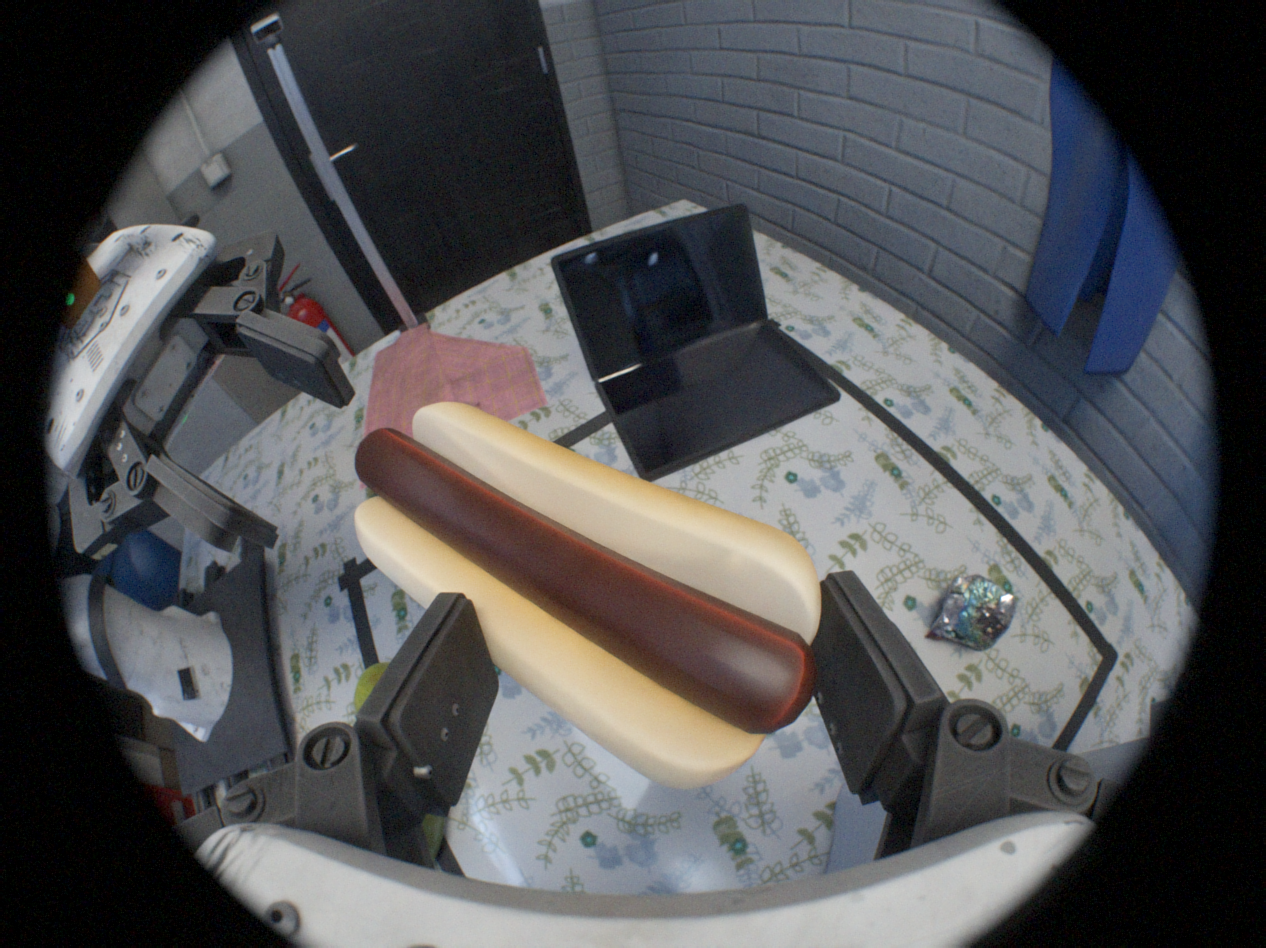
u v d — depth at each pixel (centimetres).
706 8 66.1
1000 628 27.0
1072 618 28.8
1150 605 25.1
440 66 88.7
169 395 9.6
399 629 40.9
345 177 98.9
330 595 44.2
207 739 29.6
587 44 103.6
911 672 5.3
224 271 11.0
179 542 95.6
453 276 146.2
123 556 80.8
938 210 59.0
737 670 7.0
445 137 107.9
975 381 48.3
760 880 23.6
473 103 103.8
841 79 56.7
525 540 10.4
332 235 109.3
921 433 45.2
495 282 78.5
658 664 7.9
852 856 18.9
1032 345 55.2
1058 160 31.8
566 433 52.9
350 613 42.6
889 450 44.7
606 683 8.1
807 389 50.4
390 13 66.4
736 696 6.8
